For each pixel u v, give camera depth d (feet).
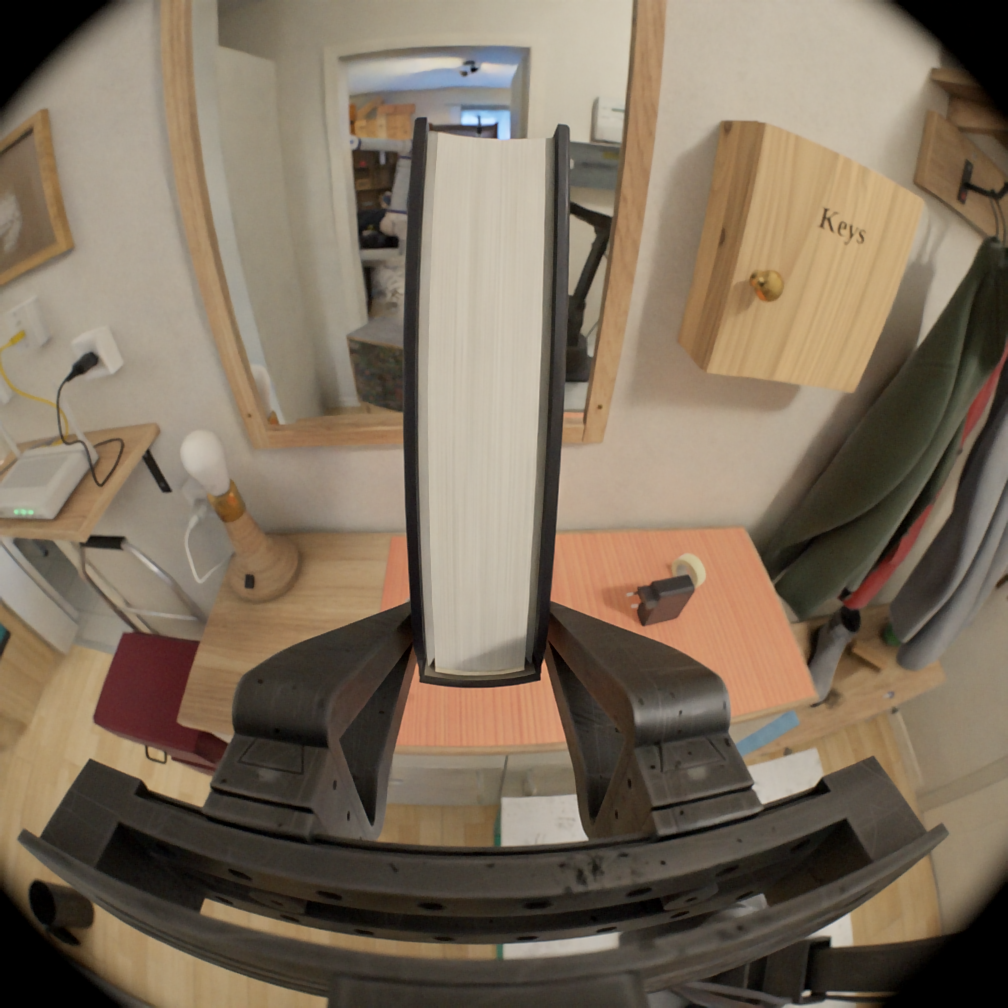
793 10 0.604
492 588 0.357
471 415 0.316
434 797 2.996
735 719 1.589
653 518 2.423
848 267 1.090
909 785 3.215
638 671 0.250
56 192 0.829
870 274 1.093
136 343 1.442
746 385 1.792
